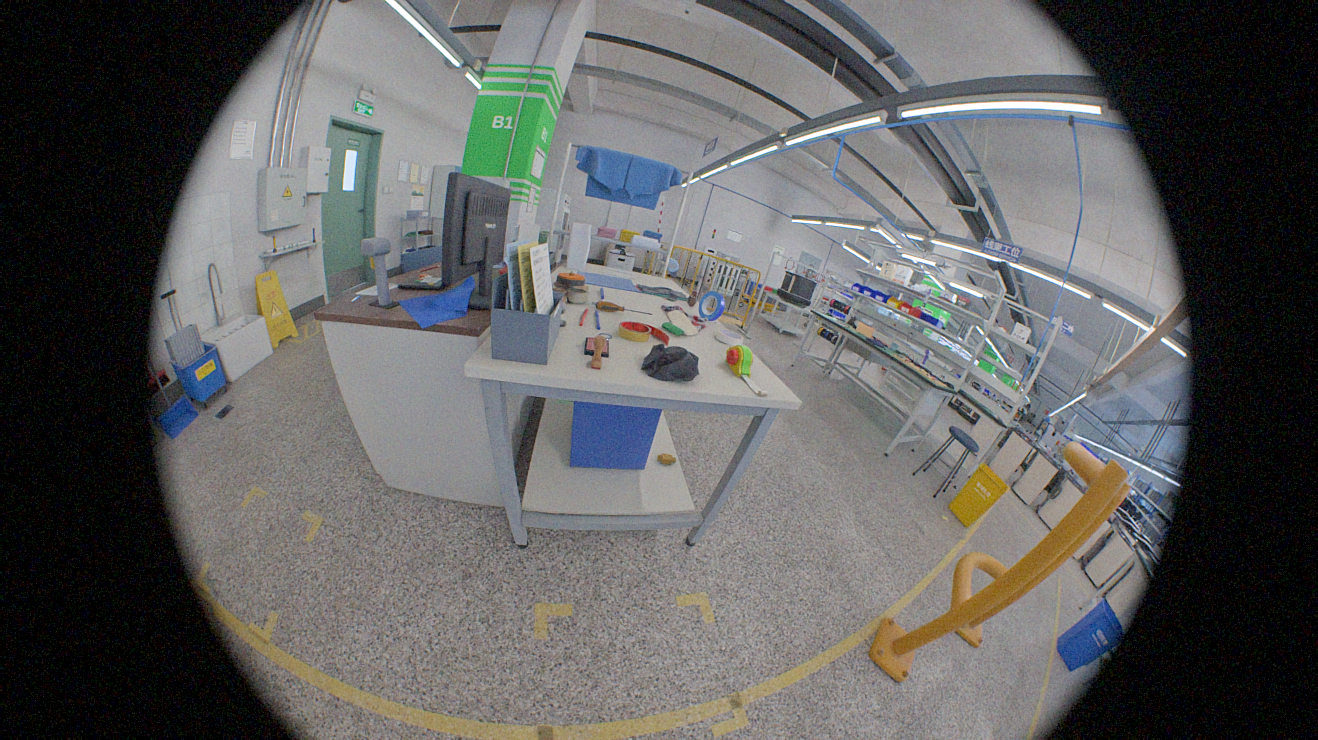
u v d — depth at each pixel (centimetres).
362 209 187.2
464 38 169.8
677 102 449.6
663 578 84.6
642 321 86.4
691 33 216.6
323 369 100.3
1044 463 149.9
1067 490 109.9
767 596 83.6
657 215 650.0
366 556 48.3
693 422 177.7
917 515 135.6
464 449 73.0
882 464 185.2
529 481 82.3
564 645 55.5
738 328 425.8
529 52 134.9
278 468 44.1
